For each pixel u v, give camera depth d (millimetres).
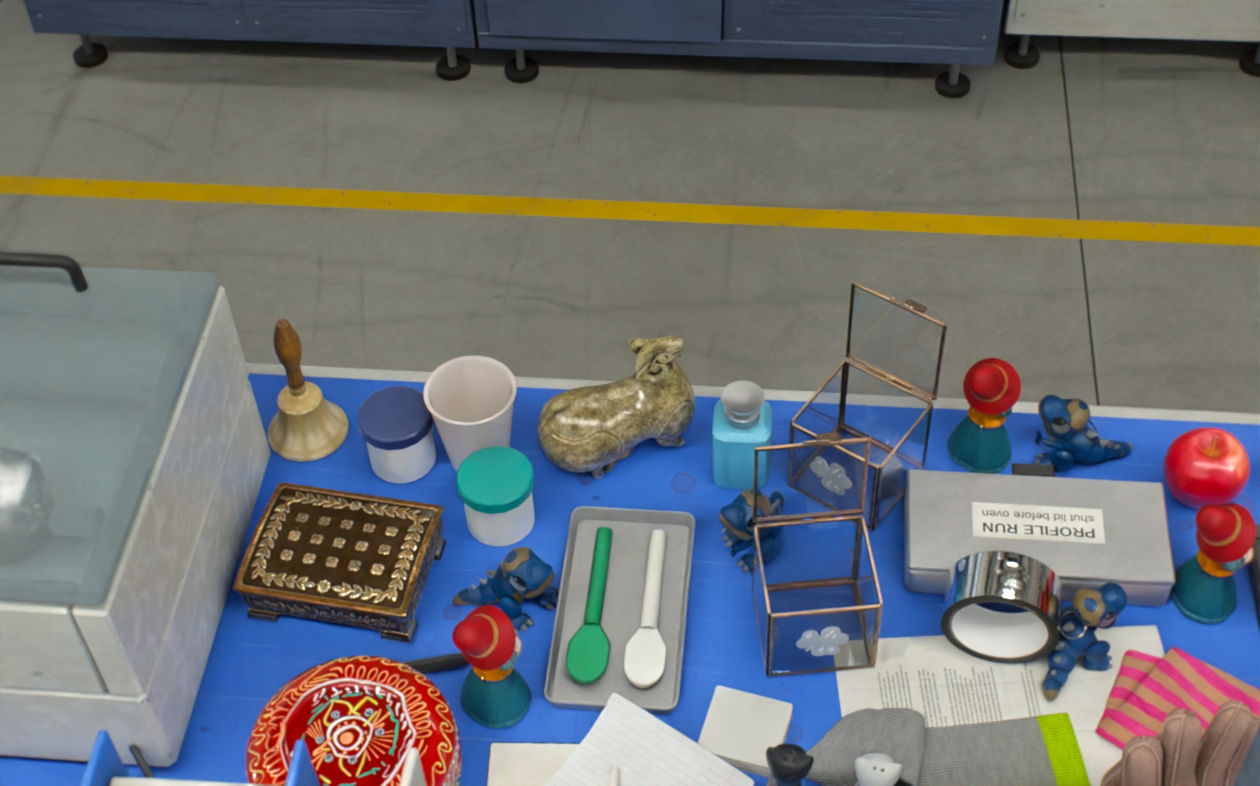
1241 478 1652
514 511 1664
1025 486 1669
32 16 3484
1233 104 3417
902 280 3123
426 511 1662
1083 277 3117
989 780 1508
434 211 3285
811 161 3346
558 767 1533
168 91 3555
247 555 1629
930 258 3158
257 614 1645
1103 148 3343
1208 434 1674
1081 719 1548
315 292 3152
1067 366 2972
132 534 1407
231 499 1646
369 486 1753
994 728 1542
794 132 3404
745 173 3329
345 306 3126
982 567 1543
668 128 3425
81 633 1385
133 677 1423
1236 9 3316
